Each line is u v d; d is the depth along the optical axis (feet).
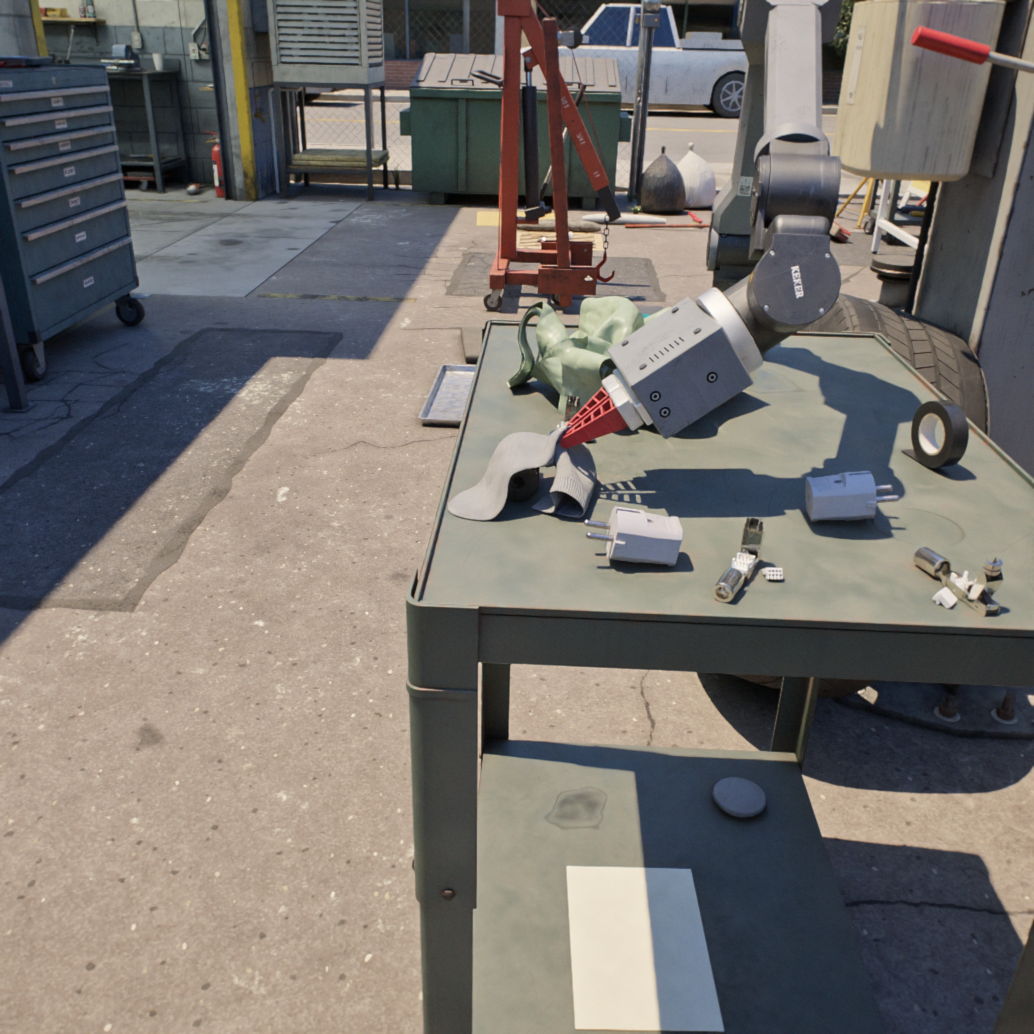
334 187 27.568
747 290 2.256
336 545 8.068
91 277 12.552
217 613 7.074
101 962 4.394
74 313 12.210
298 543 8.084
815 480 2.425
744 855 4.330
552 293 15.041
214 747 5.741
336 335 13.777
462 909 2.382
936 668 2.015
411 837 5.128
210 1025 4.127
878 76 5.094
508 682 4.862
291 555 7.894
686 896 4.105
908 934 4.638
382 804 5.345
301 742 5.800
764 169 2.283
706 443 2.888
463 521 2.380
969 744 5.927
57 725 5.889
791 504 2.513
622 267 18.499
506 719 4.966
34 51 14.200
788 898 4.116
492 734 5.014
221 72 23.575
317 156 25.288
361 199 25.613
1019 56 5.037
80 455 9.660
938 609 2.055
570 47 13.563
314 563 7.782
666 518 2.212
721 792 4.607
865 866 5.019
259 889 4.792
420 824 2.255
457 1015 2.559
